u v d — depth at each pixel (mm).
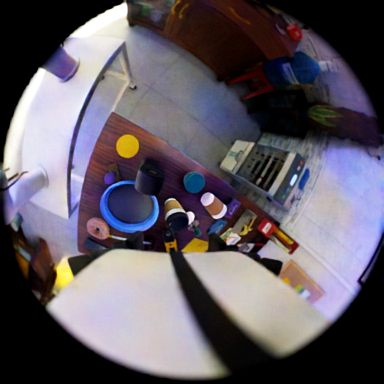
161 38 483
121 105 698
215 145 1177
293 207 772
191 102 905
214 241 117
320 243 470
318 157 682
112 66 485
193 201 415
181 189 377
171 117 906
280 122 1155
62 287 983
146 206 349
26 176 119
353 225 280
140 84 676
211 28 291
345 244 289
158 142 292
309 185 708
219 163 1255
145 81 679
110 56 178
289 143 987
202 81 839
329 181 556
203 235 520
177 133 988
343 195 420
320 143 677
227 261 57
